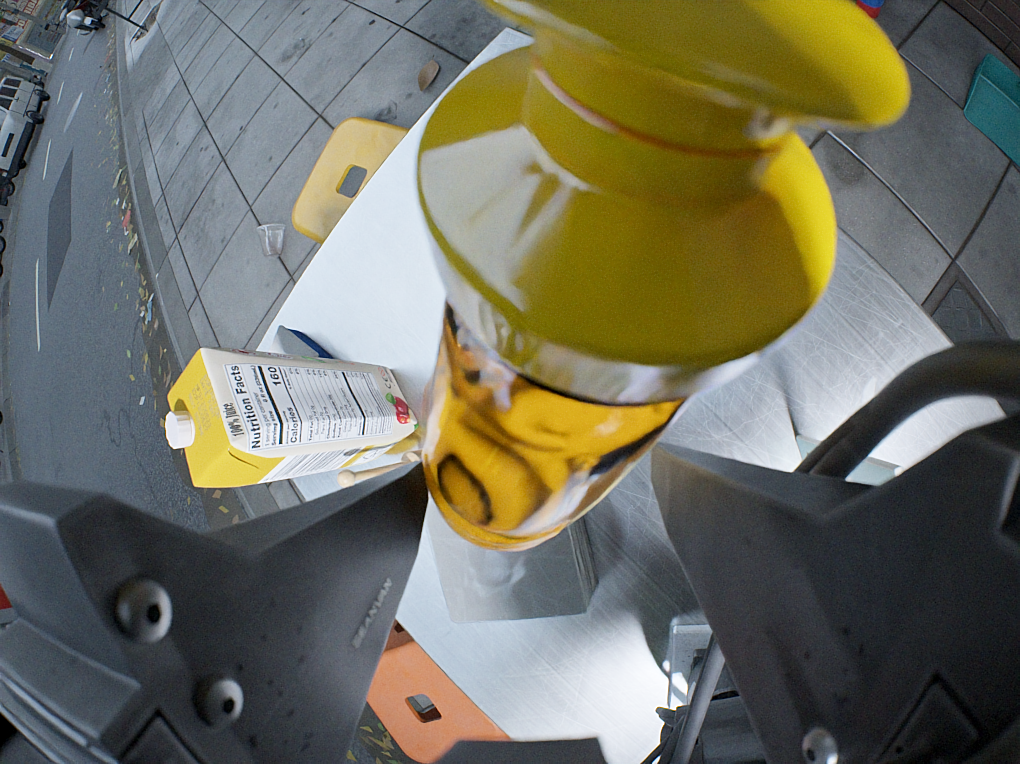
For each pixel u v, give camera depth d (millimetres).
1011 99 472
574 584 273
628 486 312
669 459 81
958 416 219
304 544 53
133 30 2625
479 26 1020
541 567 281
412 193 393
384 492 76
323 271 427
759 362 283
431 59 1068
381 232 403
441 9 1074
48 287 2912
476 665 347
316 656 51
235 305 1292
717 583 63
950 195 593
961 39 521
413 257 387
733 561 58
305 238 1184
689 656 274
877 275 250
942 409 226
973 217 570
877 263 250
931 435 228
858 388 254
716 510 63
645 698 293
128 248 1937
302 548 53
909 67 606
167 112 1739
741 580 55
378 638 68
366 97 1144
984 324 565
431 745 603
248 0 1573
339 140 729
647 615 299
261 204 1280
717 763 149
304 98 1257
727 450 288
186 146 1569
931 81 588
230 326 1296
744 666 52
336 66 1213
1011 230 524
